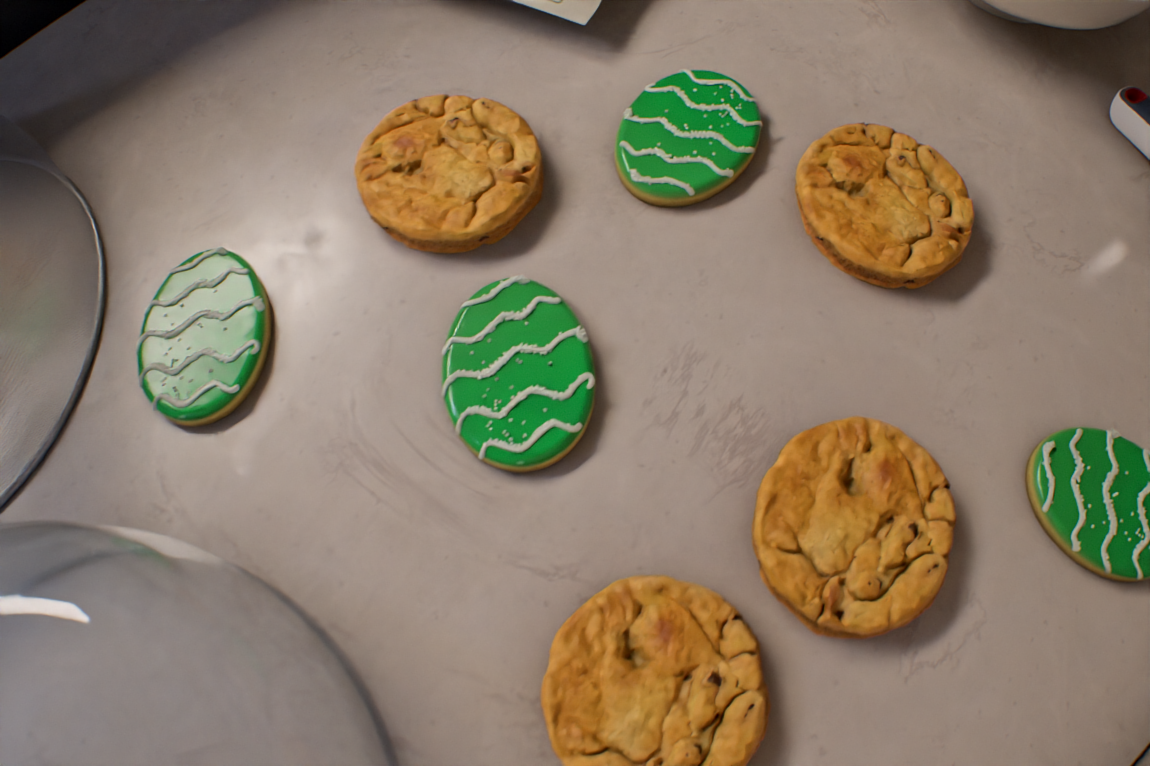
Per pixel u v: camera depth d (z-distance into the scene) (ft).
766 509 1.314
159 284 1.544
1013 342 1.478
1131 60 1.737
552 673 1.235
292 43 1.747
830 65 1.703
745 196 1.586
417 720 1.274
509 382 1.415
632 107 1.611
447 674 1.298
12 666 1.293
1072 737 1.234
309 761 1.251
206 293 1.484
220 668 1.300
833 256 1.523
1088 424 1.421
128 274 1.554
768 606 1.327
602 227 1.565
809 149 1.549
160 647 1.310
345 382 1.467
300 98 1.690
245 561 1.361
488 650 1.311
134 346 1.499
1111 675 1.266
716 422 1.433
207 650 1.310
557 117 1.655
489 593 1.341
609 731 1.208
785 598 1.283
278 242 1.568
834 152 1.543
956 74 1.701
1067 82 1.703
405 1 1.781
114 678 1.291
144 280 1.548
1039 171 1.613
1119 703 1.249
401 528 1.378
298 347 1.491
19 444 1.357
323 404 1.454
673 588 1.276
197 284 1.487
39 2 1.952
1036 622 1.304
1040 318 1.495
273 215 1.589
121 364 1.487
